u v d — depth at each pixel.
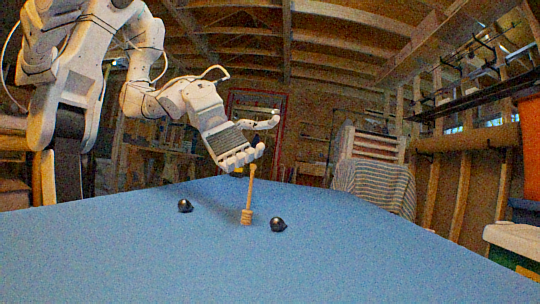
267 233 0.346
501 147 0.733
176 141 4.602
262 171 7.625
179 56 3.771
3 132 0.450
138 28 0.591
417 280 0.198
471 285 0.159
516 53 0.625
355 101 4.319
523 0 0.354
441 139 1.289
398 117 2.380
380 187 1.466
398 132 2.376
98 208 0.271
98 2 0.364
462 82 1.179
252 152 0.368
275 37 3.171
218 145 0.430
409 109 4.208
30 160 1.130
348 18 1.897
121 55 3.342
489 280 0.156
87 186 1.156
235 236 0.309
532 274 0.149
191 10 2.424
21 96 1.204
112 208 0.292
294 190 0.990
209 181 0.849
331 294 0.179
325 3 1.914
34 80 0.264
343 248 0.311
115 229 0.224
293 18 2.326
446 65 1.248
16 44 0.816
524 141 0.433
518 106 0.455
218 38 3.224
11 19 0.550
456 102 1.089
